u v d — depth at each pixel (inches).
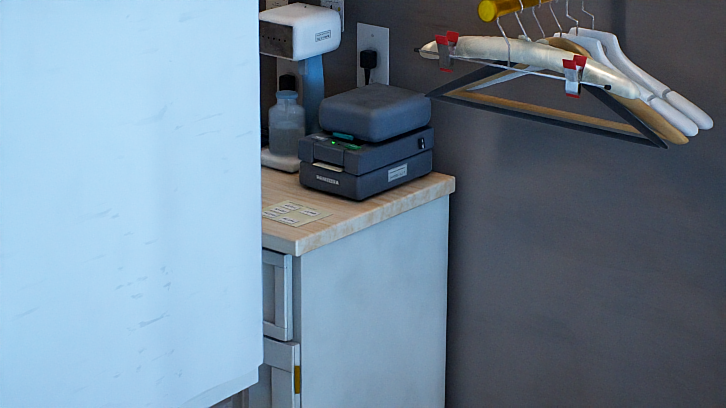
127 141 92.07
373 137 115.69
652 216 112.88
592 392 119.23
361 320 116.89
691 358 113.71
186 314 99.06
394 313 119.62
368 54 122.80
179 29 93.93
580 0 112.21
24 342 88.91
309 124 123.88
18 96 85.36
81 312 92.09
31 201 87.42
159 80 93.02
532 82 116.01
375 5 122.49
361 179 115.12
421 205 119.47
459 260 123.49
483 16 100.50
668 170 111.31
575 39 108.18
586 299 117.64
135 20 90.64
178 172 96.07
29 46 85.35
